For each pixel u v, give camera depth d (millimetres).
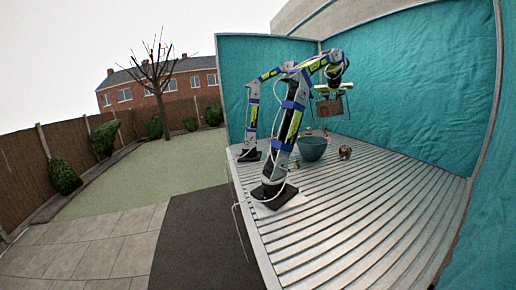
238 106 1185
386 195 477
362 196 497
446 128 509
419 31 487
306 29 1383
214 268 1026
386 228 346
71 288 458
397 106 764
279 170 493
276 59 1171
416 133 680
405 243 283
